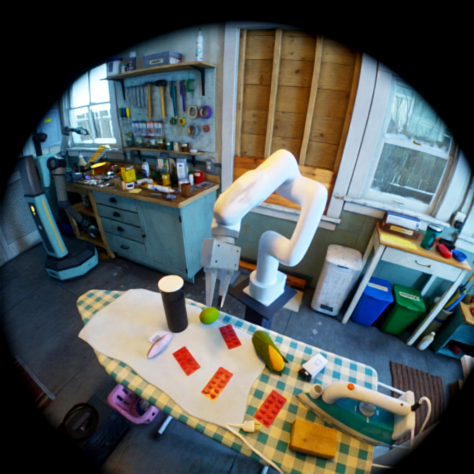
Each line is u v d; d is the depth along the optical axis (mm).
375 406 481
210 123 1787
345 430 503
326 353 700
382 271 1896
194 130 1876
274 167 581
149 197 1697
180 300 656
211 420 524
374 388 604
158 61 1465
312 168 1696
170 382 596
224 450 1134
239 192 525
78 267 2114
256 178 530
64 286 2096
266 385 608
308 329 1863
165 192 1772
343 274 1697
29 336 1583
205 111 1745
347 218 1786
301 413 548
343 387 475
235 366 649
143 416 1061
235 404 561
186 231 1863
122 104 1993
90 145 2542
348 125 1440
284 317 1957
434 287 1756
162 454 1089
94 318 753
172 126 1934
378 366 1591
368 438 471
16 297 1905
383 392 1423
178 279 654
